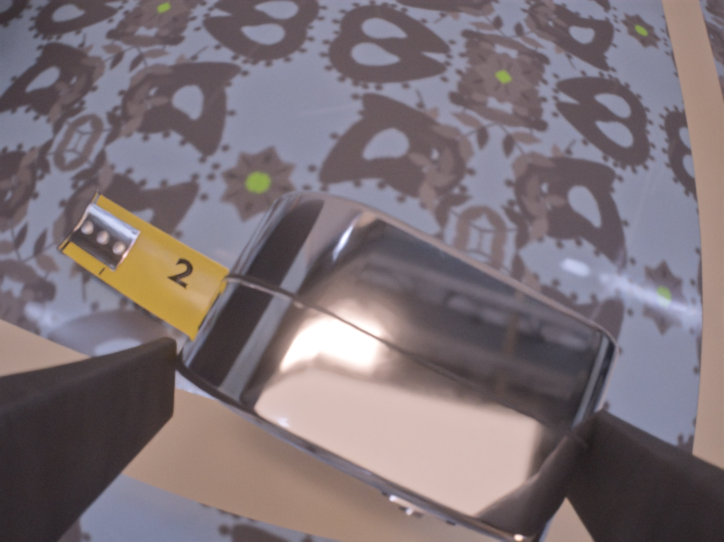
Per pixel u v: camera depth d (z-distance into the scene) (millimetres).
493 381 78
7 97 185
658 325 175
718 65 238
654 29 239
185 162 180
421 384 77
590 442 83
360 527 143
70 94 187
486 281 84
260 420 73
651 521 56
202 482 143
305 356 77
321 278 82
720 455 158
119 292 161
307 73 198
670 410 163
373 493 147
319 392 75
